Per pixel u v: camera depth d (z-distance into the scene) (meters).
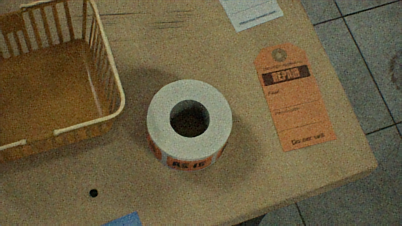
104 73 0.721
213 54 0.738
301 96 0.727
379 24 1.823
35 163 0.679
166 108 0.668
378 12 1.838
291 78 0.734
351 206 1.628
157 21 0.748
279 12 0.764
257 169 0.694
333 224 1.608
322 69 0.742
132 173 0.683
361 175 0.719
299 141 0.708
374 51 1.791
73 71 0.715
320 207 1.621
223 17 0.756
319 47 0.752
